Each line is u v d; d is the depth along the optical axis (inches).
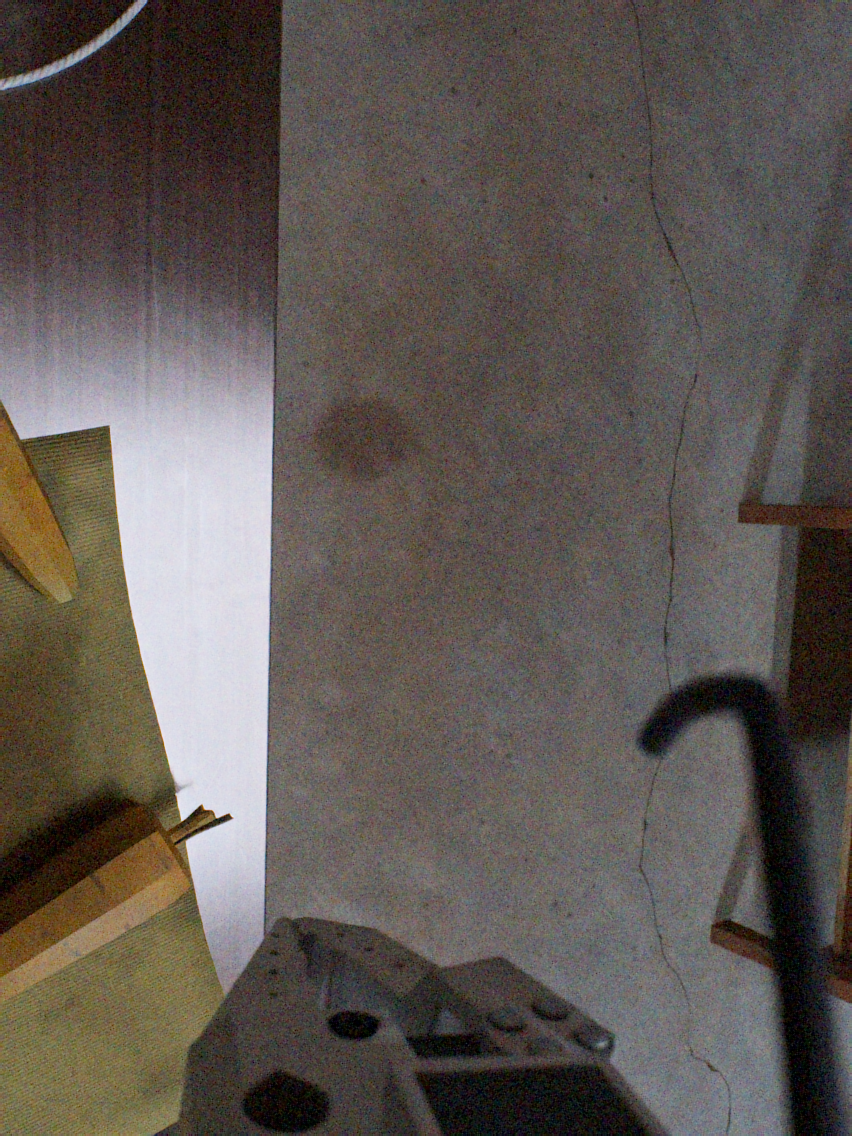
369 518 53.62
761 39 68.38
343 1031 5.67
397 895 57.38
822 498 78.22
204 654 11.91
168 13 10.89
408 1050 5.58
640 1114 4.26
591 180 60.53
